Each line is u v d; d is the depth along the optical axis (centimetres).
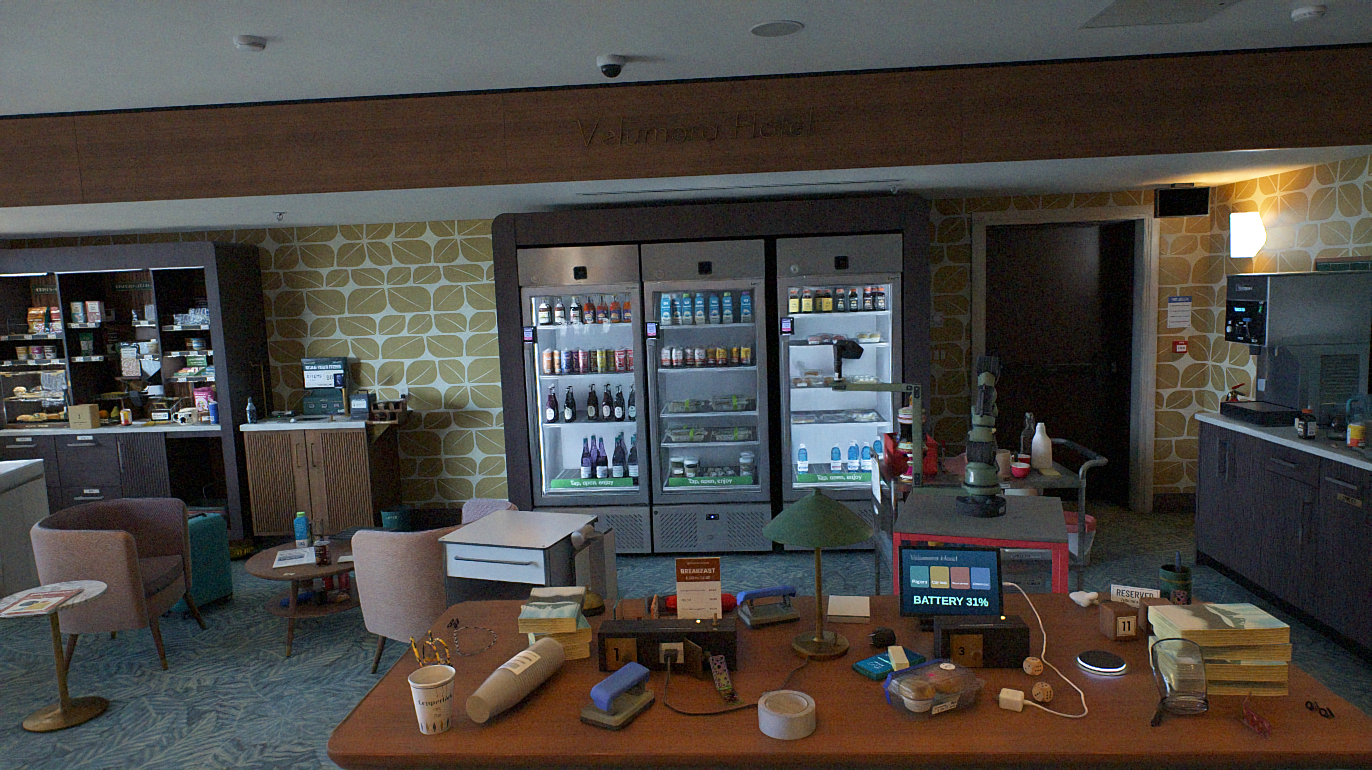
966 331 618.0
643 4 303.8
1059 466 370.4
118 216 518.5
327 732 352.2
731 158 416.7
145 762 334.3
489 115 421.3
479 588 336.0
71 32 310.9
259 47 325.8
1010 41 369.9
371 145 426.6
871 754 156.9
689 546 585.8
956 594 212.2
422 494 657.7
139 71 365.7
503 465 651.0
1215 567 500.7
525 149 422.2
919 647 200.9
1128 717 165.9
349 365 649.0
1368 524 368.0
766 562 546.1
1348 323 442.2
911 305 528.1
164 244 590.2
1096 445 655.6
